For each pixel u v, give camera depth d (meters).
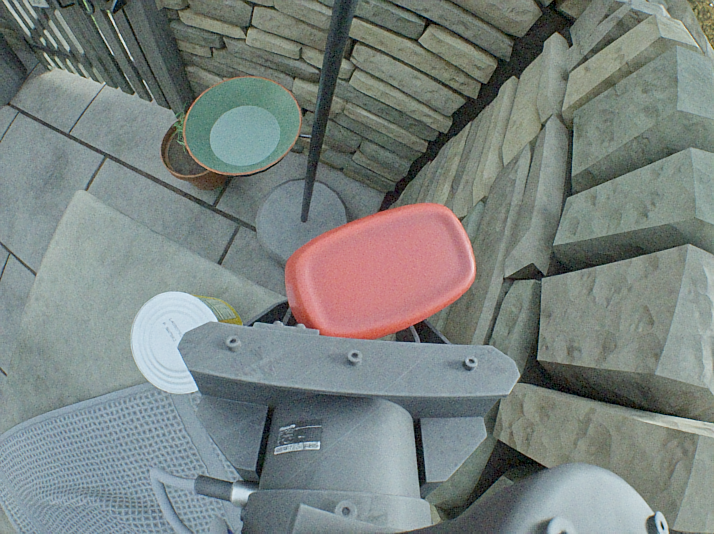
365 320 0.116
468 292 0.317
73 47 0.722
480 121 0.559
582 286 0.182
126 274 0.283
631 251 0.162
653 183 0.145
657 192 0.140
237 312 0.305
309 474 0.075
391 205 1.177
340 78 0.710
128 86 0.937
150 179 1.031
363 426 0.088
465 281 0.122
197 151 0.462
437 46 0.500
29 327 0.240
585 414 0.125
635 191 0.160
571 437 0.124
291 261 0.119
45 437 0.216
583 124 0.231
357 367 0.089
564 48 0.331
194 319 0.203
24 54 0.914
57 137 0.940
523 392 0.176
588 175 0.225
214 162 0.477
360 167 1.069
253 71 0.772
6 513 0.156
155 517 0.218
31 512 0.179
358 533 0.052
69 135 0.963
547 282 0.219
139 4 0.496
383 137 0.873
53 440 0.219
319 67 0.686
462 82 0.565
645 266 0.137
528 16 0.367
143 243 0.293
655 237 0.139
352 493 0.068
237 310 0.306
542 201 0.261
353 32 0.547
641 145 0.167
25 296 0.820
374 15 0.488
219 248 1.049
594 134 0.215
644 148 0.166
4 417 0.204
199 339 0.089
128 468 0.240
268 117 0.532
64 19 0.563
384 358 0.093
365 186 1.205
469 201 0.445
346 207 1.100
